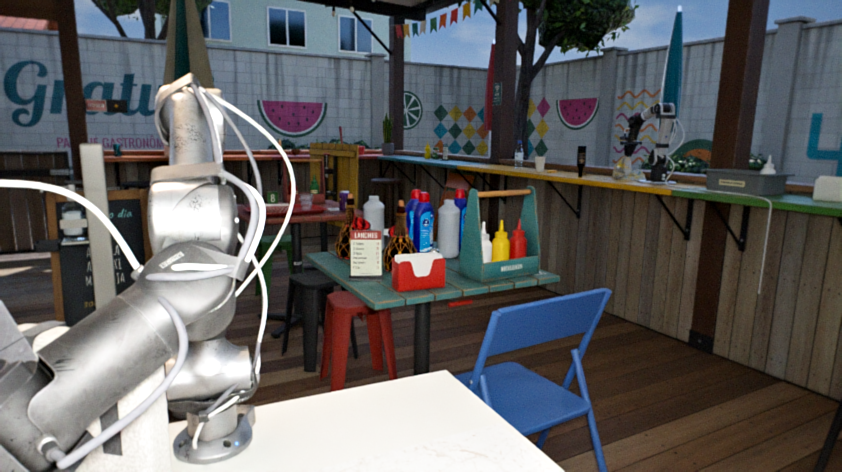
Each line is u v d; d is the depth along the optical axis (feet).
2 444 1.134
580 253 12.921
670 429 7.498
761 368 9.337
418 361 6.704
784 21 24.686
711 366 9.574
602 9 31.561
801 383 8.785
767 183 8.240
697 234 10.207
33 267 15.528
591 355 9.972
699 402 8.271
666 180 9.980
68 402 1.212
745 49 9.129
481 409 2.858
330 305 8.560
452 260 6.762
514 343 4.636
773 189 8.348
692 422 7.691
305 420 2.721
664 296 10.944
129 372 1.305
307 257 6.873
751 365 9.487
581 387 5.205
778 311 9.020
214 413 2.369
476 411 2.836
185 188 1.556
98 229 6.512
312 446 2.499
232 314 1.577
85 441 1.261
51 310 11.933
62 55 15.830
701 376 9.168
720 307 9.910
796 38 24.427
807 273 8.582
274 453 2.440
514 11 14.763
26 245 16.450
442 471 2.326
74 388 1.221
